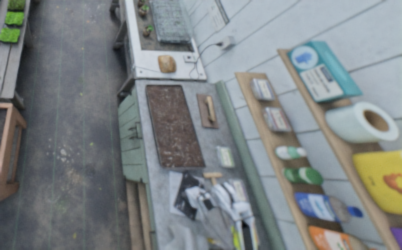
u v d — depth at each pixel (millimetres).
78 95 2482
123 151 2036
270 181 1215
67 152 2162
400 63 760
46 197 1959
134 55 1866
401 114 752
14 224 1850
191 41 1956
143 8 2022
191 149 1368
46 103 2421
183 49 1907
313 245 859
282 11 1191
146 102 1570
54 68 2657
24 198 1950
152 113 1480
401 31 761
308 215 891
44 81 2561
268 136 1079
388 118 752
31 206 1920
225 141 1443
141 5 2135
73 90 2512
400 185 643
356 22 882
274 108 1115
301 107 1073
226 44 1537
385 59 799
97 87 2541
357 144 794
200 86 1650
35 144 2192
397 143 758
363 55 856
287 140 1071
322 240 827
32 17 3076
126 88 2225
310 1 1054
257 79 1202
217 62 1689
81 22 3055
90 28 3003
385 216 680
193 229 1191
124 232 1844
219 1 1692
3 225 1845
